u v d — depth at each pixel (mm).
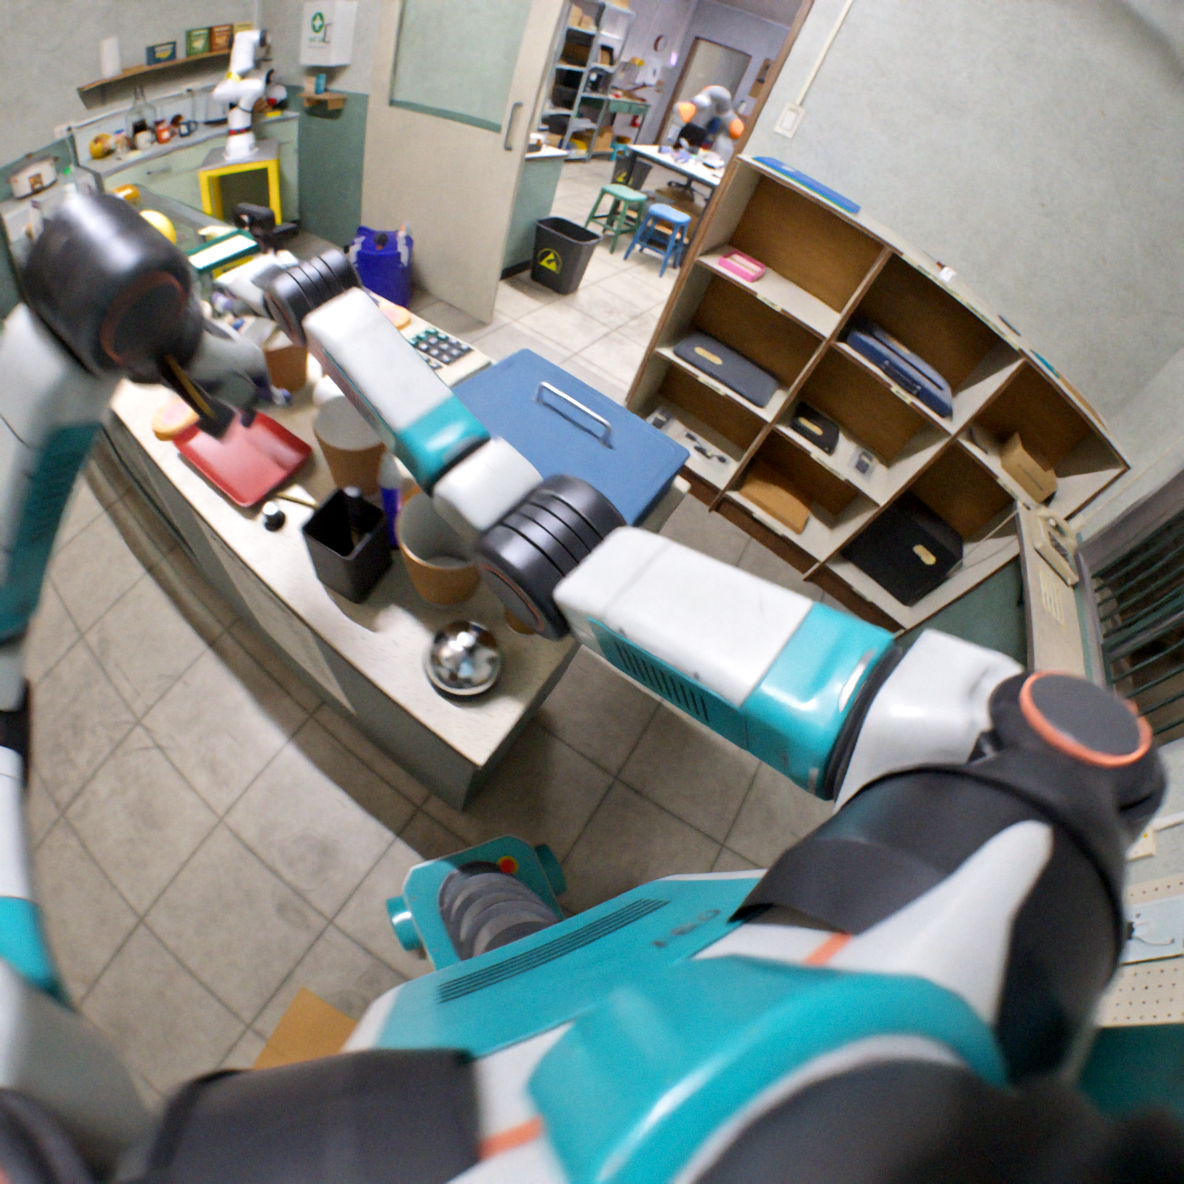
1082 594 1024
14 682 170
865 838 116
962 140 912
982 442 1360
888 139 1038
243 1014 766
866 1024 58
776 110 1143
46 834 759
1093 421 992
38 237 97
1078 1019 57
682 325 1796
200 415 191
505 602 379
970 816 107
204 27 1116
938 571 1753
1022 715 152
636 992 89
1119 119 552
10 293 1267
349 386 353
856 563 1962
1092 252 883
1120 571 961
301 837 1070
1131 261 809
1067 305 1043
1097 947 67
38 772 827
